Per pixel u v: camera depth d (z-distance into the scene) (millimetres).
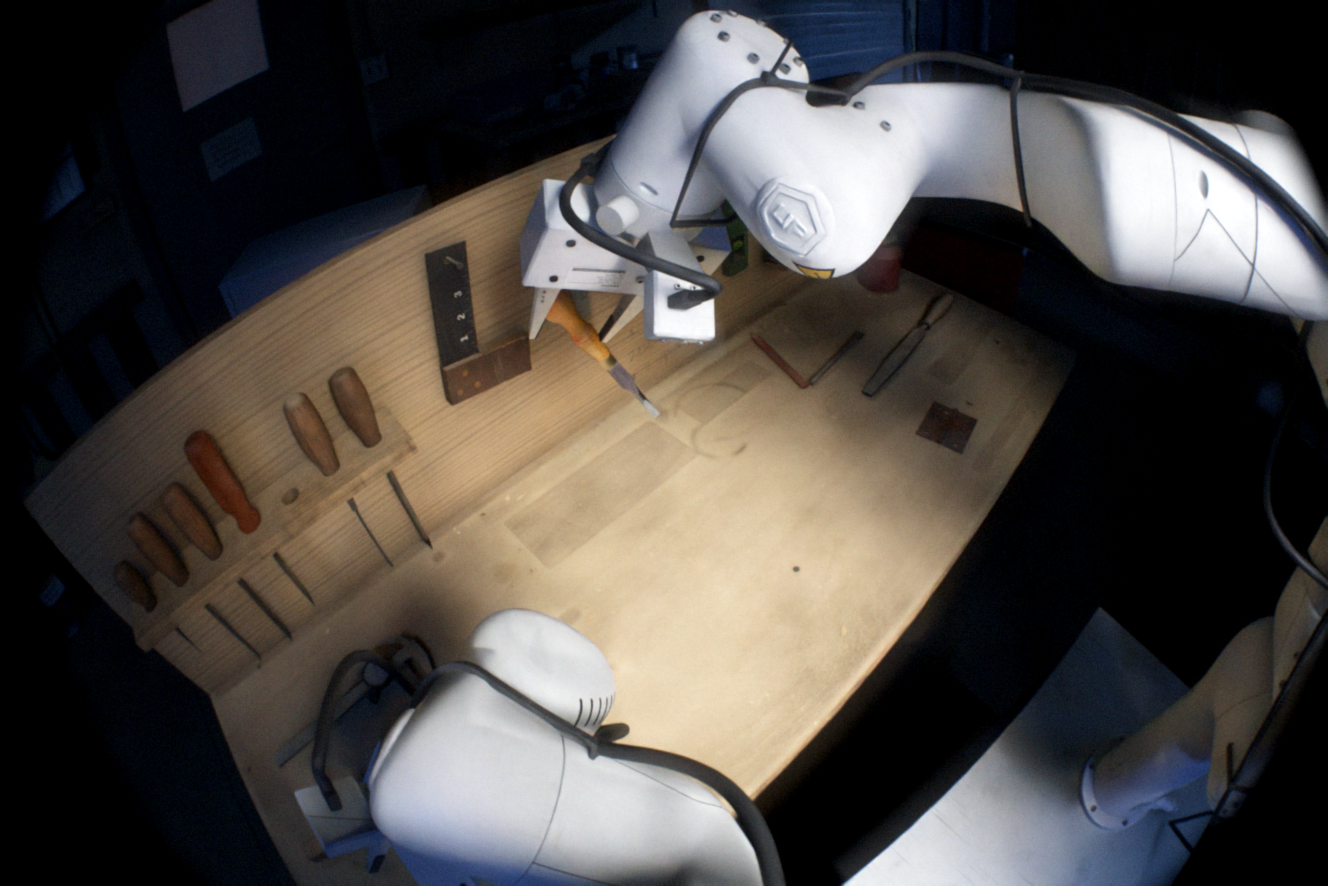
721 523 707
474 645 255
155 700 1263
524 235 404
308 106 1832
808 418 822
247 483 497
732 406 847
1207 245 166
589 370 793
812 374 887
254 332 446
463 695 203
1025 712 567
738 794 172
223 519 486
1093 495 1712
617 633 611
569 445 812
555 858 171
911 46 4581
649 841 186
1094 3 1483
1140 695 541
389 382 584
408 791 161
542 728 210
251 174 1793
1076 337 2333
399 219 1714
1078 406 2019
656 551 684
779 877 142
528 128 1966
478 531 715
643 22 2738
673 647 596
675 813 199
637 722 537
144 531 376
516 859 167
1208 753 315
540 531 712
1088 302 2301
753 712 538
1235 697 279
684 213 337
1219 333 1794
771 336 959
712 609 626
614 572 666
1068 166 213
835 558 660
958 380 860
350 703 538
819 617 608
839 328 966
